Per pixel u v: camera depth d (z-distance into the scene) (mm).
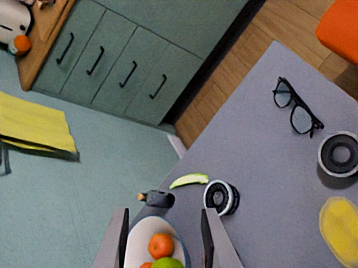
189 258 787
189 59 1766
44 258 922
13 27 1537
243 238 711
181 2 1547
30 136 1161
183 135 2023
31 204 1036
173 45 1673
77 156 1350
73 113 1581
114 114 1792
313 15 1576
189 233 820
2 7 1492
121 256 158
